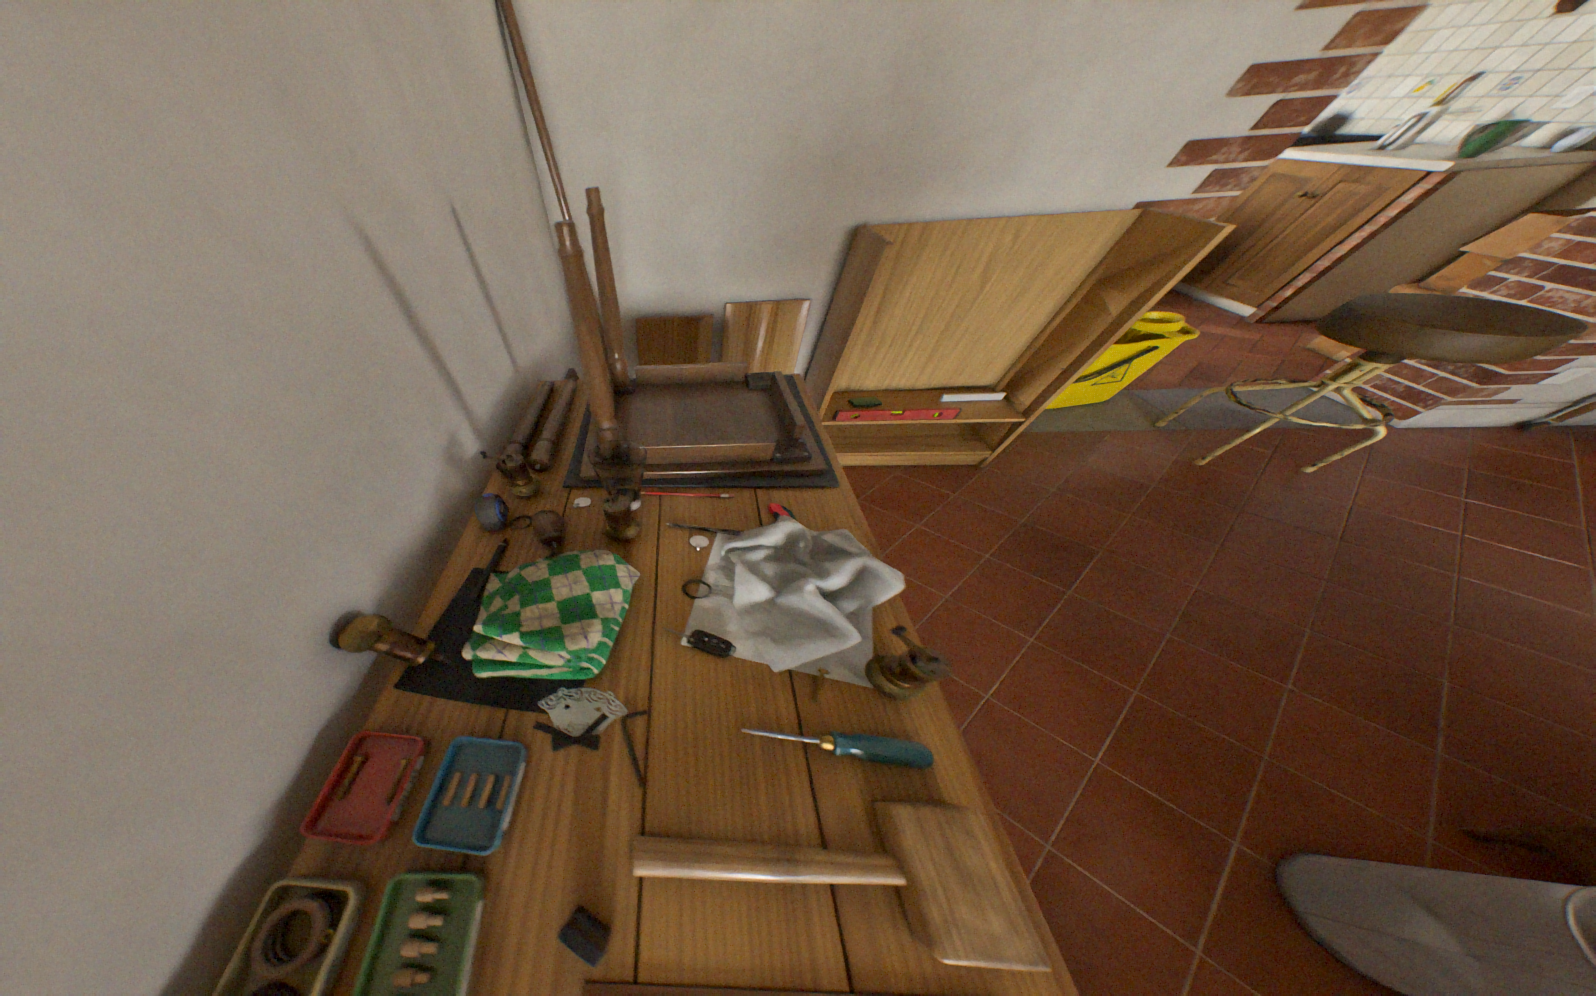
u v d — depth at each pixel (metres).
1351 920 0.807
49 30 0.271
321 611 0.481
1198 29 0.914
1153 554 1.447
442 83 0.718
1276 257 2.529
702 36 0.960
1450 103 2.284
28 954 0.265
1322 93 0.987
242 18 0.390
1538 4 2.052
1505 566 1.329
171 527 0.338
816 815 0.416
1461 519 1.471
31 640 0.265
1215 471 1.719
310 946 0.343
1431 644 1.172
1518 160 1.922
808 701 0.486
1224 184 1.142
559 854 0.400
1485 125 1.898
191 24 0.349
